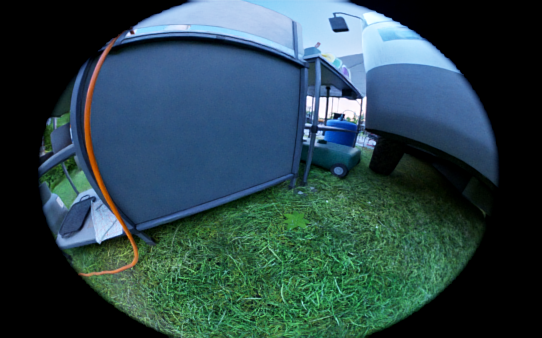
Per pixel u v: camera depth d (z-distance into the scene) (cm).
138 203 20.3
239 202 50.8
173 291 10.7
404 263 13.3
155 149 19.6
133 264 12.2
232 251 28.5
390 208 39.6
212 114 24.1
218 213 43.6
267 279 20.2
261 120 33.1
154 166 20.9
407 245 19.9
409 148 61.4
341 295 12.1
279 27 12.3
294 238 33.3
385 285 10.0
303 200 53.1
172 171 24.2
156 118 16.7
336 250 27.9
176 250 24.7
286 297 14.4
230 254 27.2
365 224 36.6
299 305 11.4
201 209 32.1
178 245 26.5
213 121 25.2
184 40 7.1
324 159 80.3
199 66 15.0
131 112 12.3
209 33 7.8
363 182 68.5
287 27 12.9
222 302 11.6
